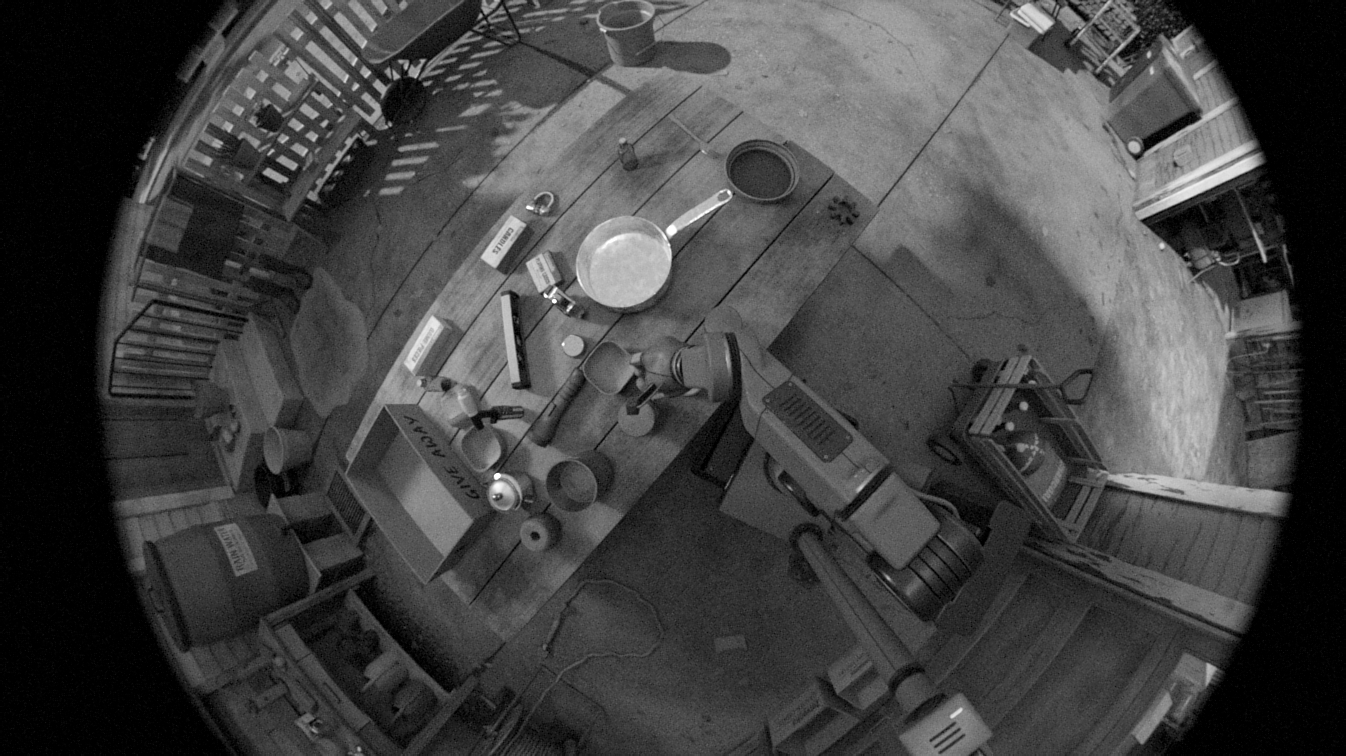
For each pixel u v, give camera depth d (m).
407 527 0.743
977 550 0.273
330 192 1.578
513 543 0.779
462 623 1.537
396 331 1.644
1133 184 1.637
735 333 0.426
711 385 0.409
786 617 1.520
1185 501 0.632
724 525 1.556
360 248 1.687
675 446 0.788
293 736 0.565
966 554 0.273
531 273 0.795
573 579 1.549
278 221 1.508
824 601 1.521
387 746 0.779
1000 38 1.733
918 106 1.677
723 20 1.735
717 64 1.709
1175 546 0.592
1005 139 1.660
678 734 1.478
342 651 1.183
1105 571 0.845
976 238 1.619
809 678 1.487
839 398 1.582
